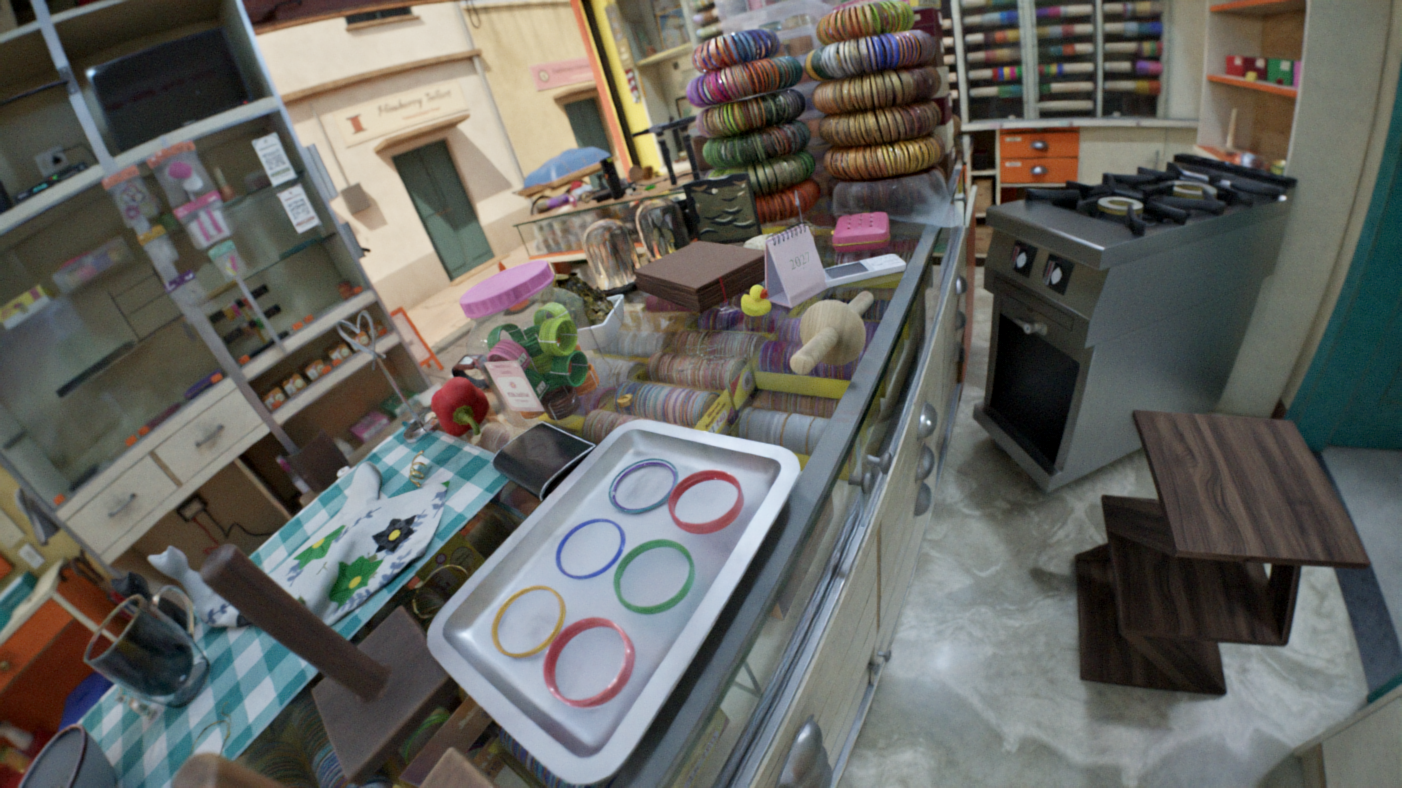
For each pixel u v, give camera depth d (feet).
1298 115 2.361
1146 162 5.963
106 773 0.660
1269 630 1.843
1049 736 2.590
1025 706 2.827
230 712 0.934
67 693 2.807
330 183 5.007
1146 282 2.803
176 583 4.229
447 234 21.141
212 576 0.623
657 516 1.287
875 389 1.533
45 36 1.812
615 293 2.885
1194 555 1.786
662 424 1.529
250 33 3.553
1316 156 2.419
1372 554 2.262
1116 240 2.639
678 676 0.823
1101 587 3.270
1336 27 1.765
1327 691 1.810
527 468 1.501
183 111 3.279
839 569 1.719
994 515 4.311
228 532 4.664
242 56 3.915
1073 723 2.592
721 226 3.212
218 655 1.129
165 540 4.143
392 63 16.706
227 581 0.642
